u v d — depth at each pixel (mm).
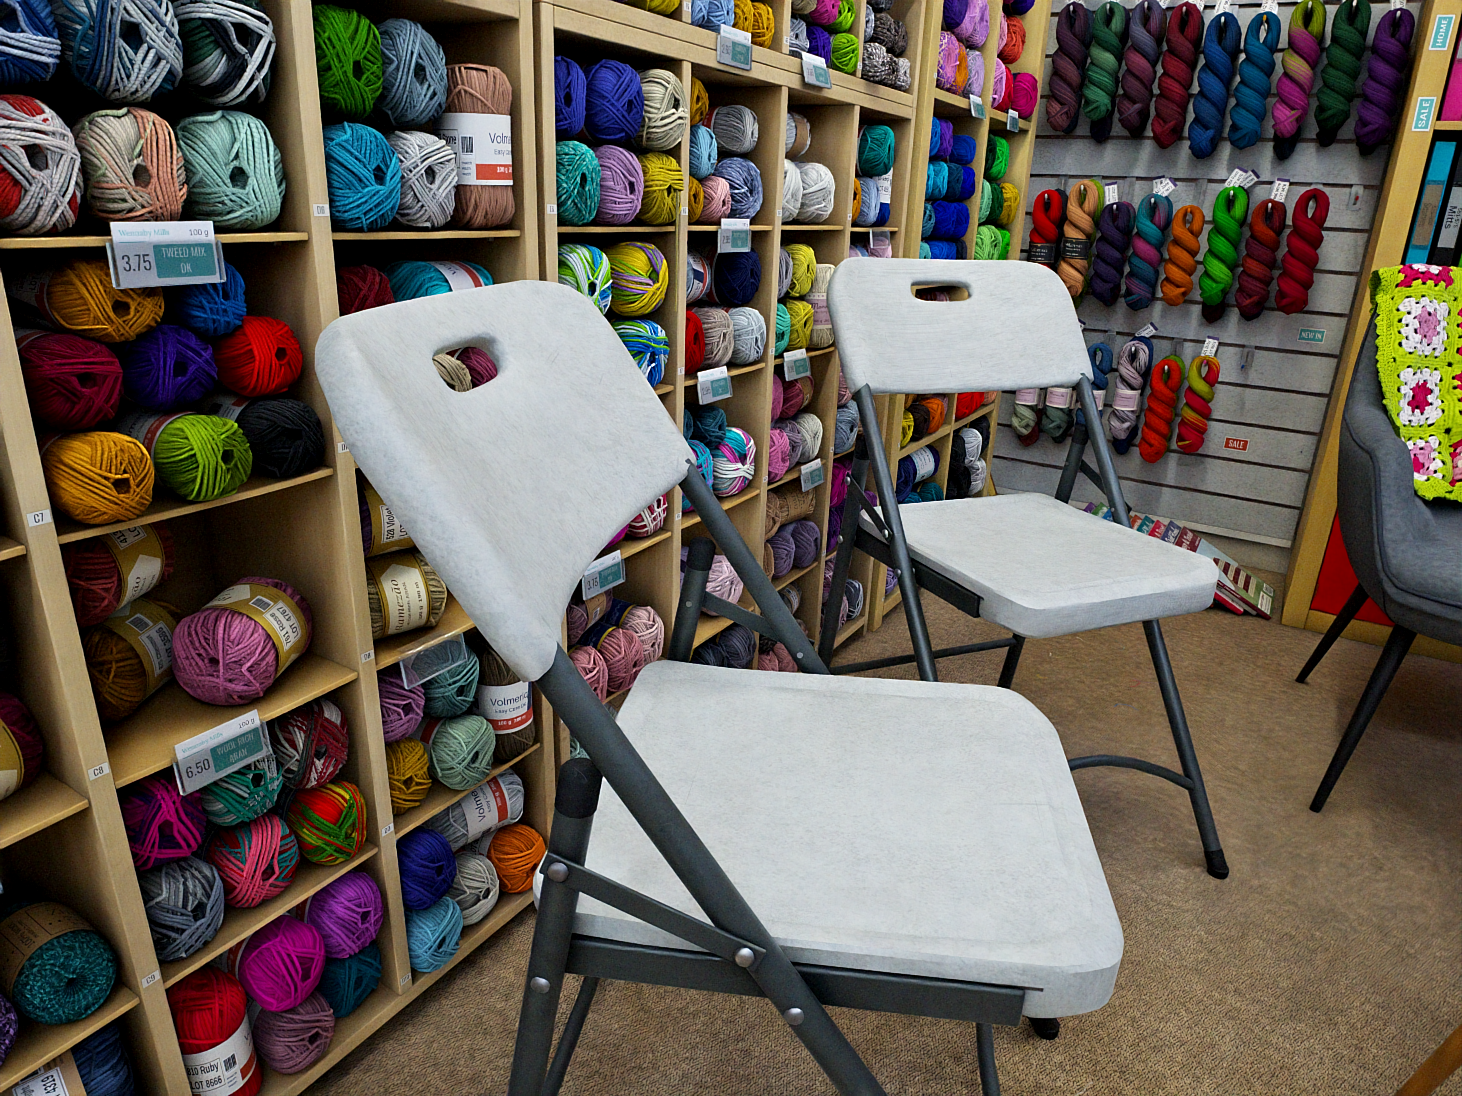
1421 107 1783
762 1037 1047
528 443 700
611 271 1108
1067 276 2425
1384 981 1145
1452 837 1427
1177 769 1591
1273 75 2197
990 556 1292
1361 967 1167
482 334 721
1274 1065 1025
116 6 589
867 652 1976
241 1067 851
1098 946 588
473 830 1103
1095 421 1468
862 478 1374
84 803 682
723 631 1542
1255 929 1229
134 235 625
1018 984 575
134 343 672
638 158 1095
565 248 1014
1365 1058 1035
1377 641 2088
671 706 877
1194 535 2420
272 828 850
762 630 963
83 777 679
